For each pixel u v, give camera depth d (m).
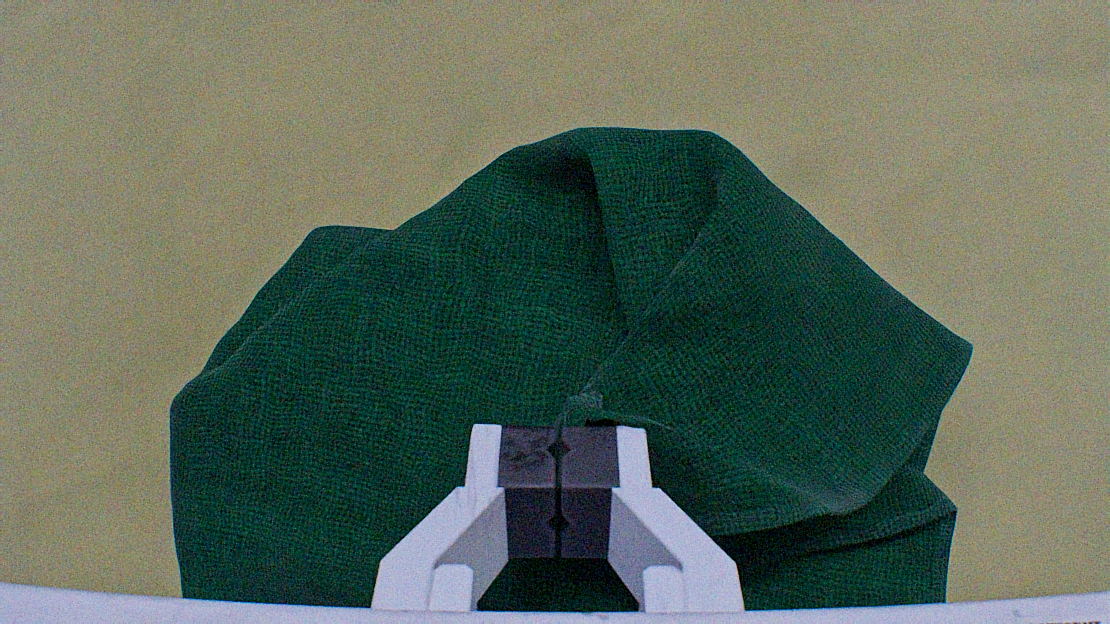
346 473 0.185
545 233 0.190
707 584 0.121
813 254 0.182
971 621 0.106
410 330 0.186
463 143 0.224
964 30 0.223
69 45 0.240
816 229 0.185
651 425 0.150
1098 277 0.205
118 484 0.208
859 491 0.169
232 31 0.237
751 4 0.228
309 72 0.232
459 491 0.138
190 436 0.192
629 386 0.170
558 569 0.178
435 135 0.225
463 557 0.133
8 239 0.226
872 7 0.226
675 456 0.151
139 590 0.201
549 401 0.180
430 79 0.229
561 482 0.143
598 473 0.142
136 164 0.229
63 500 0.208
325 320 0.189
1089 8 0.223
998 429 0.198
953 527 0.192
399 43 0.232
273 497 0.190
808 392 0.177
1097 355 0.201
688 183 0.183
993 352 0.203
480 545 0.137
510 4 0.232
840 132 0.218
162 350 0.216
